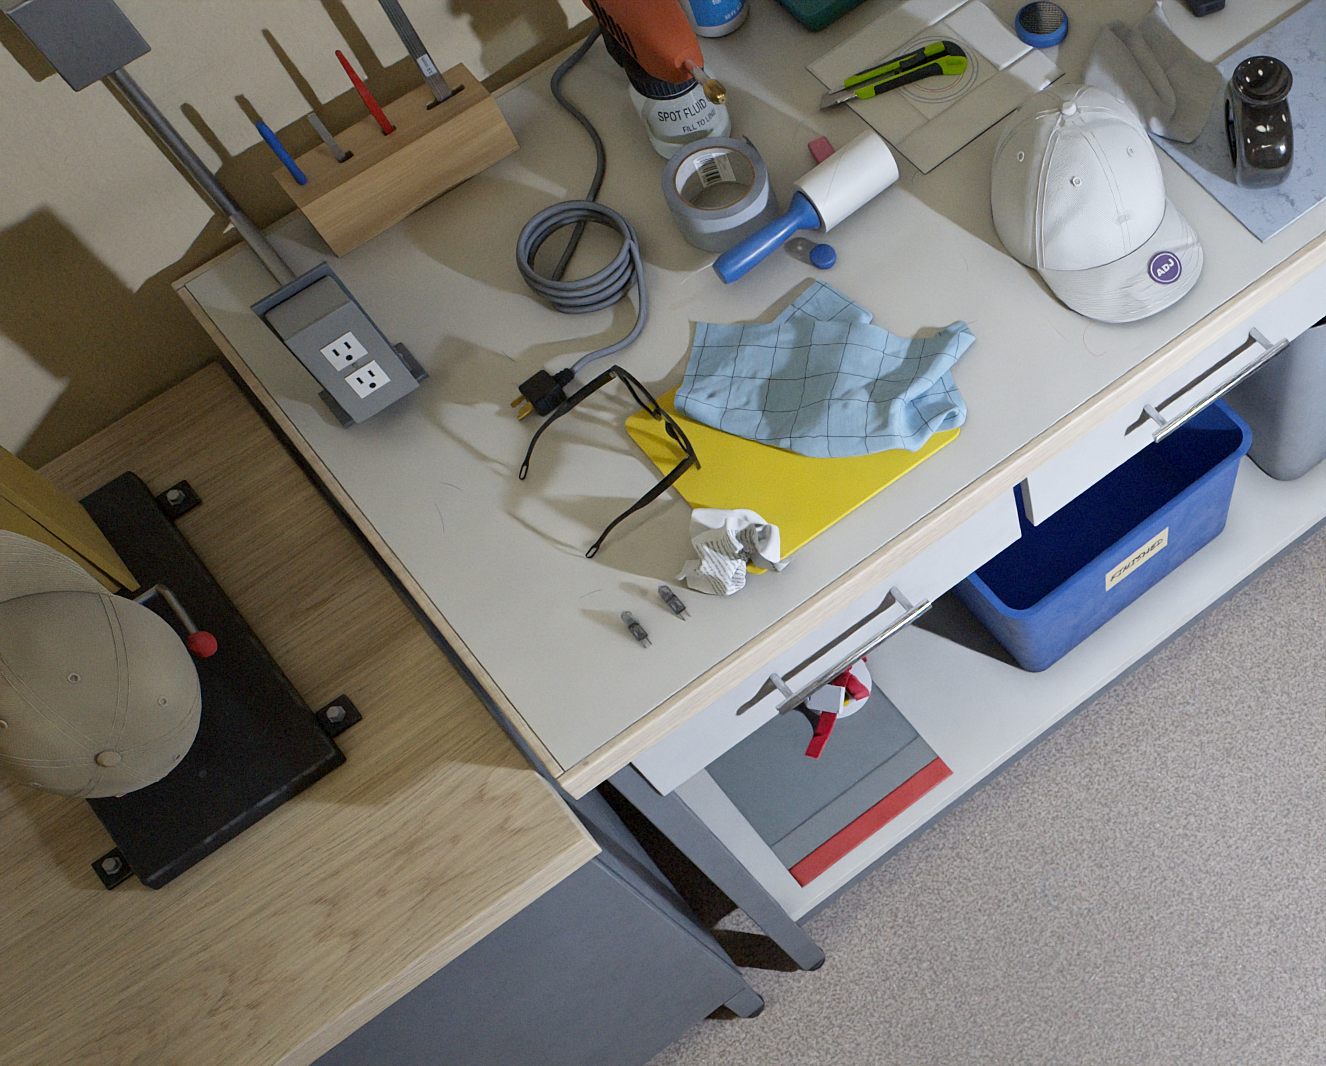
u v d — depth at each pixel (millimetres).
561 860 1340
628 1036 1849
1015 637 1909
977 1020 2105
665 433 1352
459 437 1356
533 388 1342
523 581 1309
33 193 1297
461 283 1410
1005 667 2035
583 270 1415
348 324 1245
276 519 1444
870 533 1324
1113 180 1331
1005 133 1354
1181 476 2122
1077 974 2126
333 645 1401
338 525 1442
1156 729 2246
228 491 1454
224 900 1322
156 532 1415
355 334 1257
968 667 2035
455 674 1392
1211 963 2131
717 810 1970
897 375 1361
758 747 1998
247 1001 1293
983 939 2142
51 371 1427
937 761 1990
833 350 1363
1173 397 1525
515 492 1338
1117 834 2193
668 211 1436
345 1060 1424
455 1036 1539
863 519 1329
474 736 1372
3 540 1084
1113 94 1460
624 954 1662
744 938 2143
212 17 1287
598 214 1413
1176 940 2141
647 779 1399
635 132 1467
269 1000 1293
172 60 1291
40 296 1367
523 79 1488
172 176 1365
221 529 1441
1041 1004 2112
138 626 1162
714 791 1978
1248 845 2187
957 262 1417
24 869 1331
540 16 1487
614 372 1323
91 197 1332
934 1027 2102
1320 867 2176
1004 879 2171
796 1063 2086
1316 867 2176
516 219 1433
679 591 1306
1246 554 2090
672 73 1325
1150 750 2235
